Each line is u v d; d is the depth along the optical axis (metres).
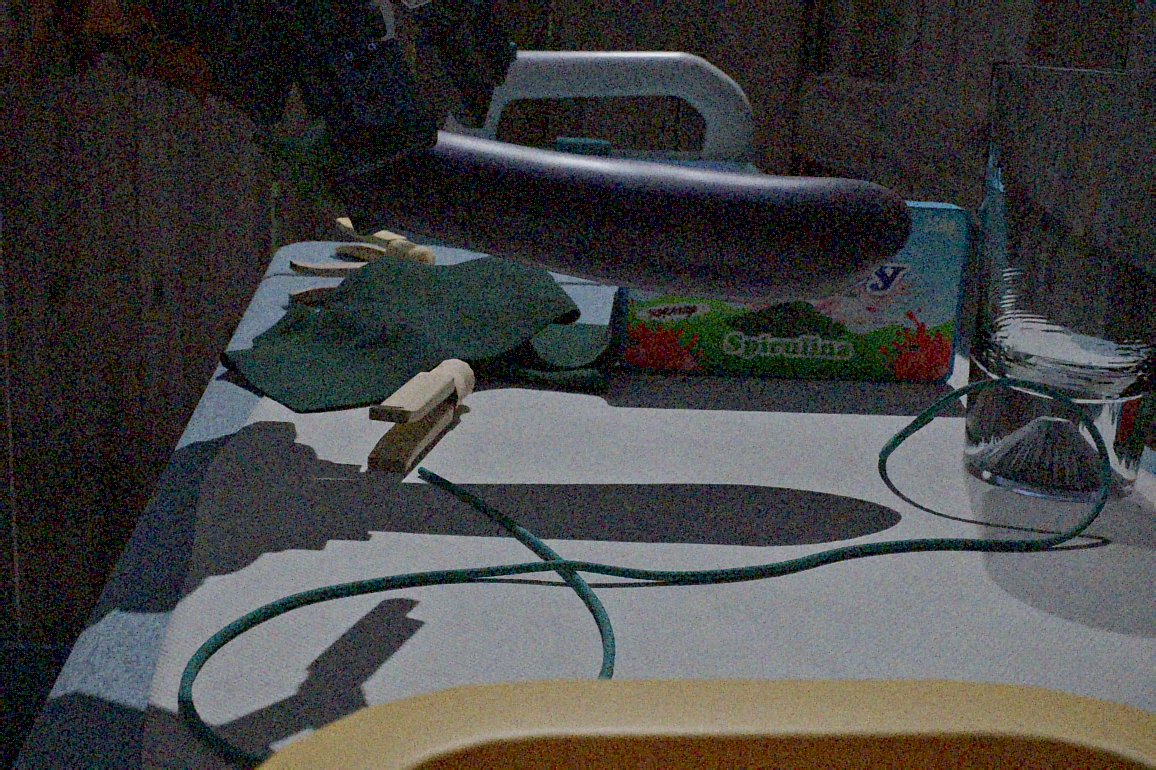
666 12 1.508
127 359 1.545
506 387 0.583
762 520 0.444
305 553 0.398
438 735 0.182
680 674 0.337
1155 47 0.834
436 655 0.340
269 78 0.432
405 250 0.810
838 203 0.466
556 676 0.333
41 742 0.294
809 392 0.601
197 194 1.508
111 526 1.593
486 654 0.342
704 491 0.468
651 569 0.398
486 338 0.589
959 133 1.032
